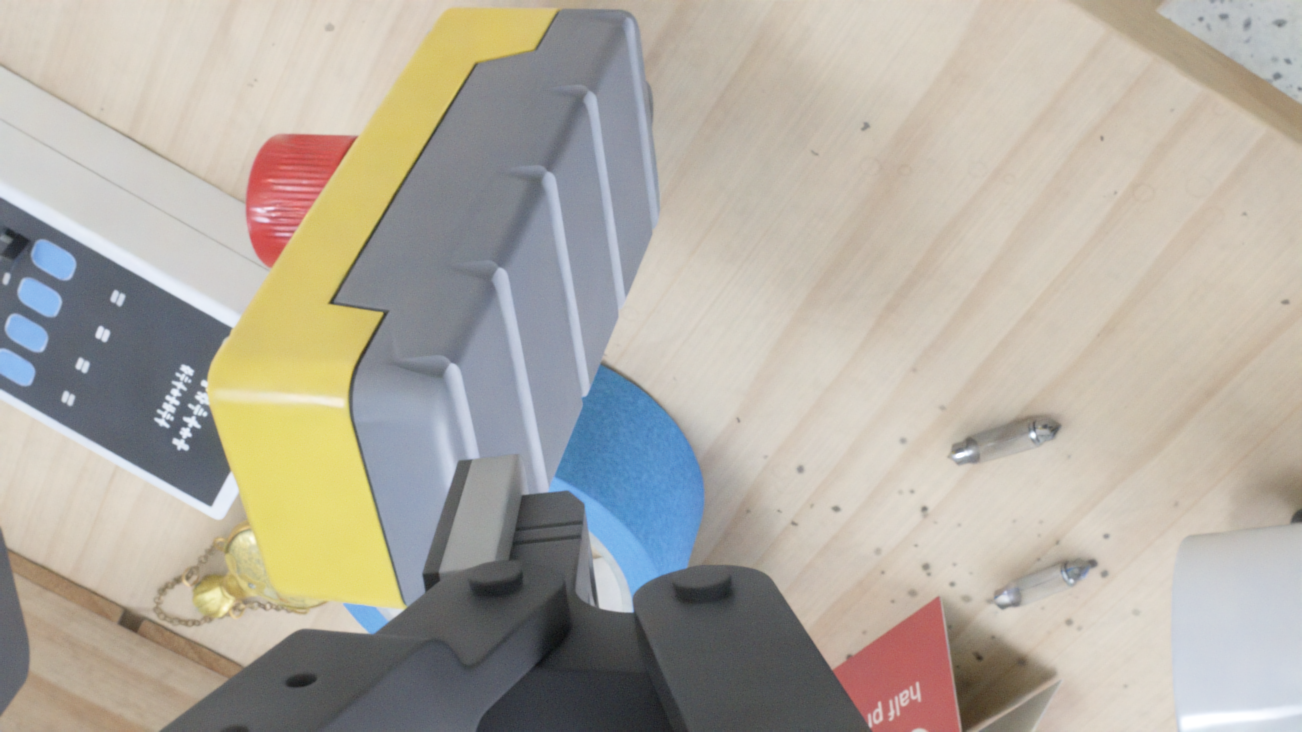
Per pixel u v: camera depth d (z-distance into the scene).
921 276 0.487
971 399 0.509
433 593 0.165
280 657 0.142
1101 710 0.579
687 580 0.157
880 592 0.566
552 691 0.159
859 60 0.449
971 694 0.587
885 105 0.456
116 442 0.538
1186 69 0.433
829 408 0.523
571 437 0.506
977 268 0.481
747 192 0.482
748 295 0.503
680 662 0.145
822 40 0.448
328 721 0.130
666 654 0.147
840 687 0.138
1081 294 0.479
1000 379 0.503
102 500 0.623
